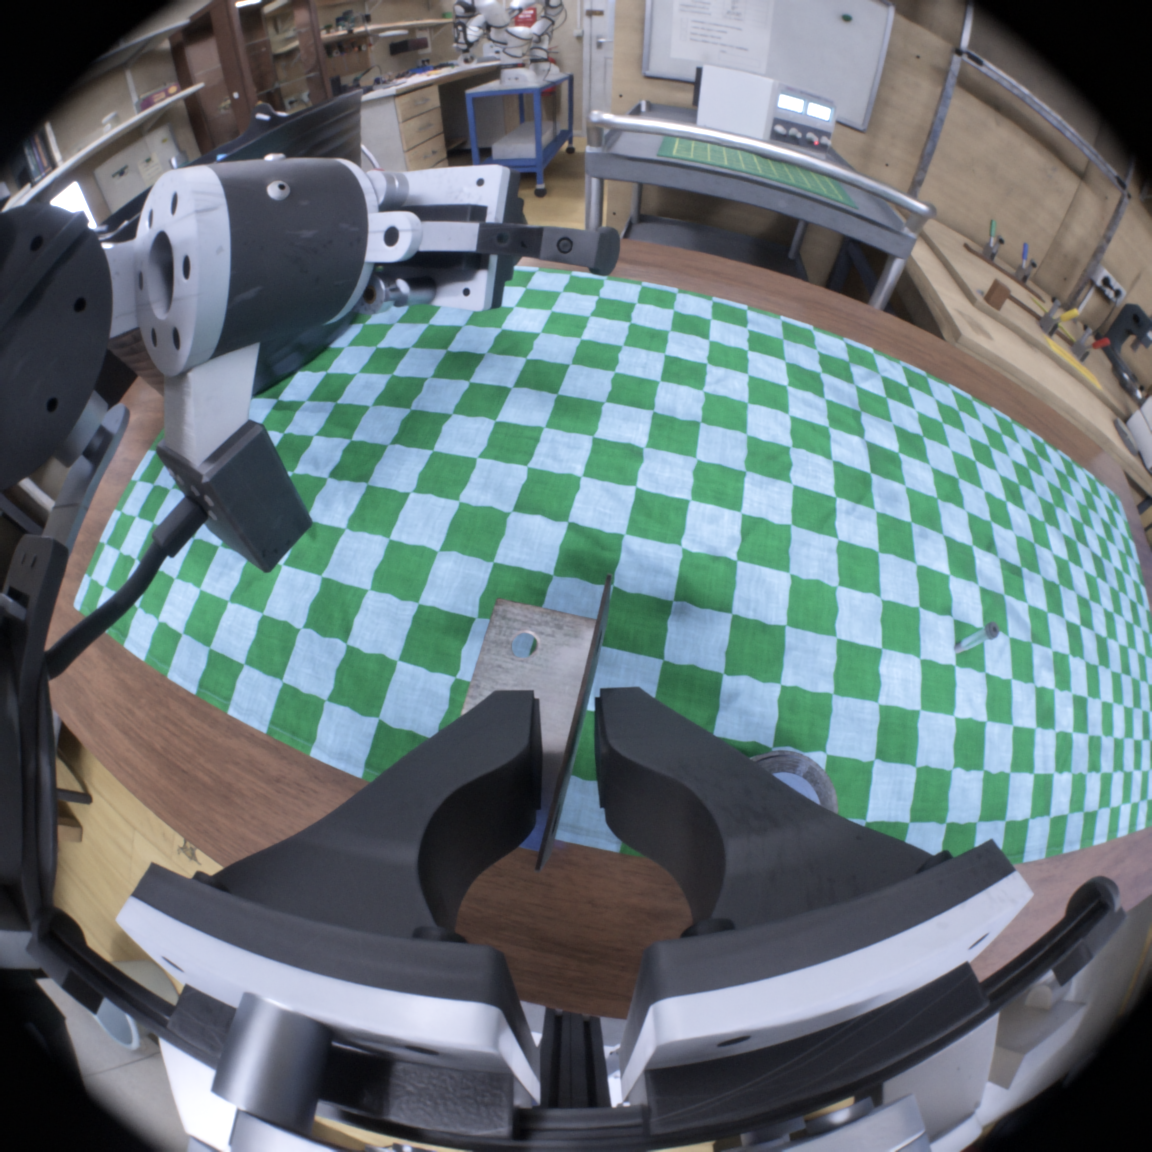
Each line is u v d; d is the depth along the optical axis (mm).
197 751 223
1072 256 472
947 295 461
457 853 67
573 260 90
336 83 1136
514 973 184
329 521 288
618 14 440
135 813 794
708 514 290
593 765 230
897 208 642
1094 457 355
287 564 275
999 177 445
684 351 355
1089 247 400
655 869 208
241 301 73
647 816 74
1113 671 233
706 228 942
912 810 211
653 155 464
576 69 2115
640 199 897
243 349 91
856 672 248
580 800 223
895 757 225
